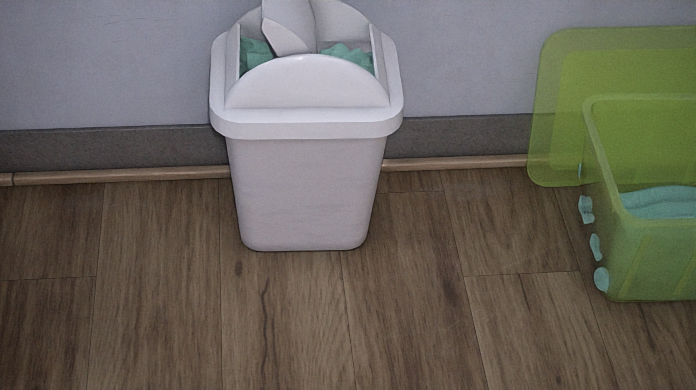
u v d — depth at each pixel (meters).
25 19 1.548
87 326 1.558
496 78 1.721
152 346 1.538
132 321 1.568
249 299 1.608
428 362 1.540
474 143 1.810
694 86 1.778
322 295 1.619
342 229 1.639
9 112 1.672
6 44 1.577
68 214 1.714
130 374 1.503
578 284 1.658
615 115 1.795
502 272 1.668
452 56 1.679
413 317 1.597
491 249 1.702
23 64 1.607
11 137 1.697
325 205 1.592
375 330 1.577
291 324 1.578
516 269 1.674
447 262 1.678
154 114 1.705
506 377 1.528
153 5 1.552
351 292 1.626
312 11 1.497
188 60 1.632
